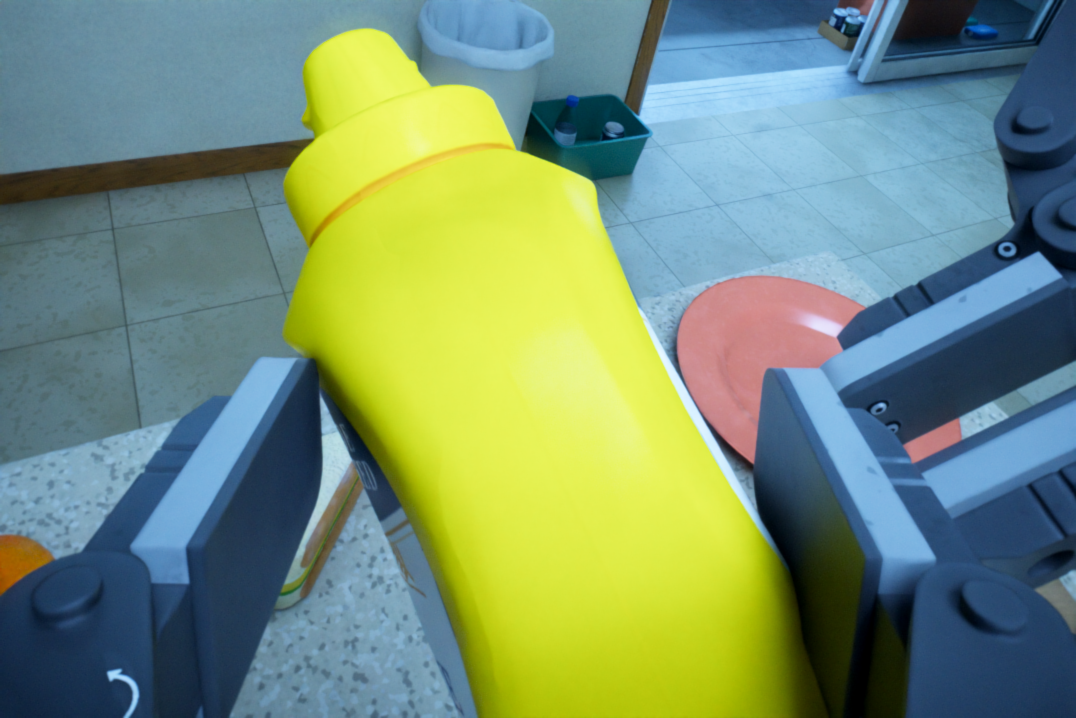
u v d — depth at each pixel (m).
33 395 1.469
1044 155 0.128
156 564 0.075
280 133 2.091
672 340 0.596
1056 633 0.067
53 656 0.062
